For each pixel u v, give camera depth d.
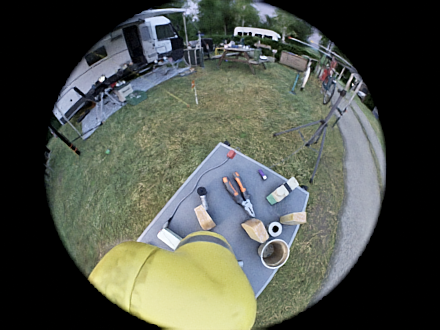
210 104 1.786
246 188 0.452
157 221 0.389
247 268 0.299
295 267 0.646
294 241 0.779
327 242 0.700
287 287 0.552
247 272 0.291
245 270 0.296
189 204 0.425
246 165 0.504
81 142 1.596
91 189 1.055
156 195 1.044
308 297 0.421
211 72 2.787
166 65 4.009
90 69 1.642
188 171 1.172
